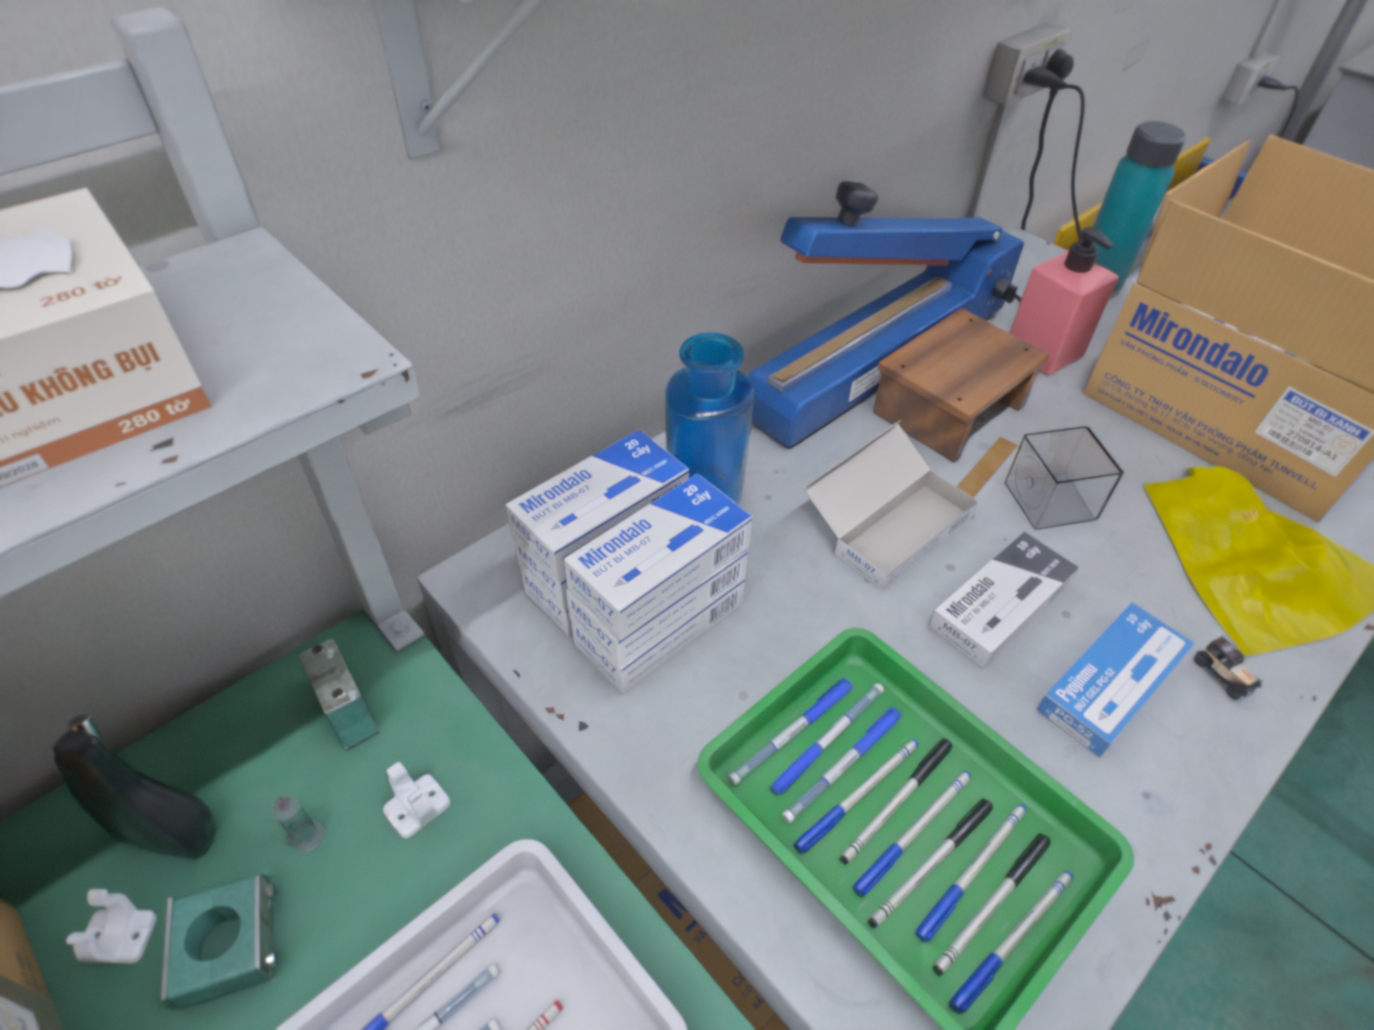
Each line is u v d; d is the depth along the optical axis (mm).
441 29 627
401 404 476
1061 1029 632
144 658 759
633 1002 631
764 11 827
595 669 826
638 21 737
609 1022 624
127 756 754
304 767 752
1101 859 709
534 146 736
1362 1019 1344
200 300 498
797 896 690
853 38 935
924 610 884
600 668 818
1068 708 781
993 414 1094
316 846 706
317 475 698
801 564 921
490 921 660
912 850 713
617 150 800
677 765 763
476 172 712
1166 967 1387
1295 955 1404
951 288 1159
